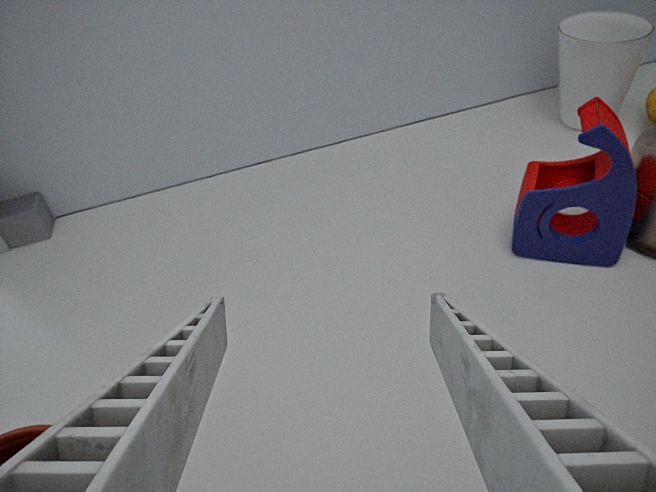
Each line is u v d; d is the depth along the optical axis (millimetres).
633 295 368
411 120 595
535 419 91
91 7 439
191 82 501
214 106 521
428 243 439
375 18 512
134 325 411
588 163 375
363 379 345
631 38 509
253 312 405
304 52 514
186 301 424
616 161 334
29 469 73
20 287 465
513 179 491
